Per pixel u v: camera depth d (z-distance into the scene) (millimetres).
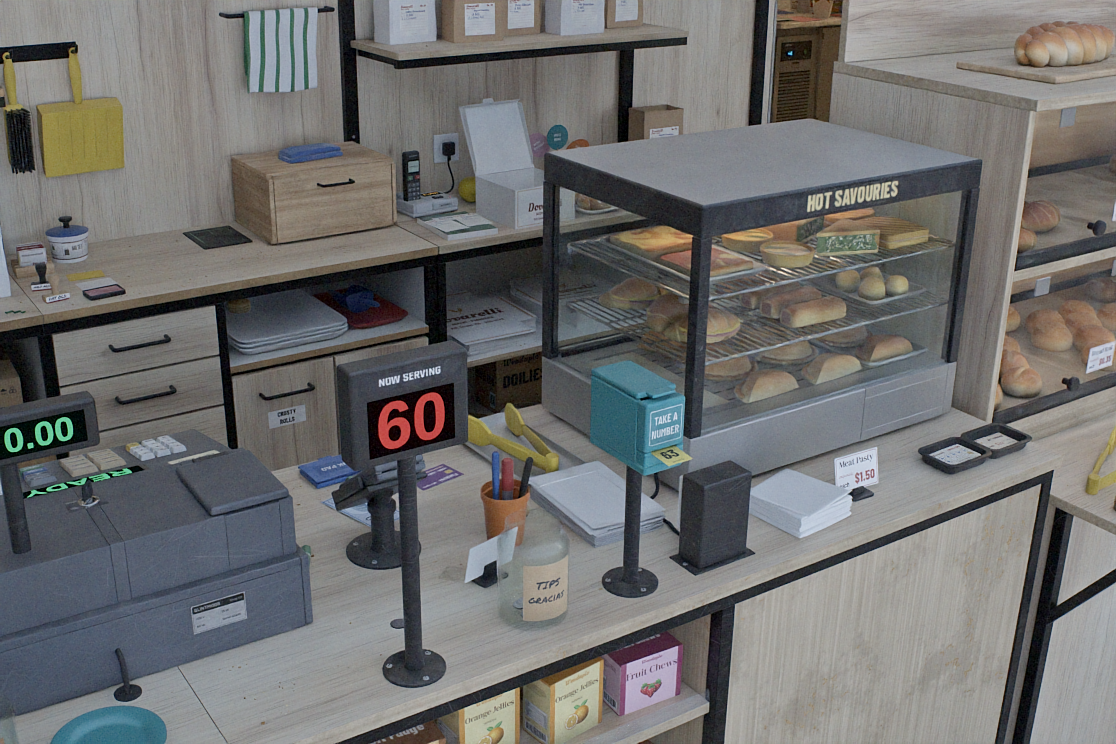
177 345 3010
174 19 3261
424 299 3380
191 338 3024
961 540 2112
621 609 1720
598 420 1710
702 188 1922
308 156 3365
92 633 1503
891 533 1987
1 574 1433
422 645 1636
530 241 3483
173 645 1570
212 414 3117
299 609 1658
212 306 3028
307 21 3393
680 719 1862
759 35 4333
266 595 1623
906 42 2549
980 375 2341
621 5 3811
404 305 3503
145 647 1549
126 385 2970
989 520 2141
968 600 2184
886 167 2072
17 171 3107
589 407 2186
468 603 1730
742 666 1890
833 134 2318
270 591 1625
